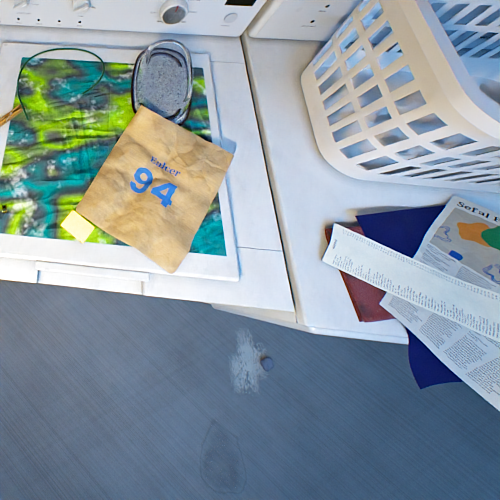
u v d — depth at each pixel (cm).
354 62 64.7
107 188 52.9
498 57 66.5
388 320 46.3
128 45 70.9
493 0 50.9
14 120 60.8
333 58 64.5
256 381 115.9
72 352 121.4
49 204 53.3
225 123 61.5
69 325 125.5
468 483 102.5
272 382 115.6
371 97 62.6
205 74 64.4
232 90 64.8
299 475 104.5
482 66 62.0
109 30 73.1
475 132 35.3
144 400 114.3
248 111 62.5
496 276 46.2
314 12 62.0
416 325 45.4
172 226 50.0
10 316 127.4
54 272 52.1
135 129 57.5
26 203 53.5
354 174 53.9
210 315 125.6
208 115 60.0
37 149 57.9
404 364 116.8
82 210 51.5
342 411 111.4
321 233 51.9
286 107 62.7
